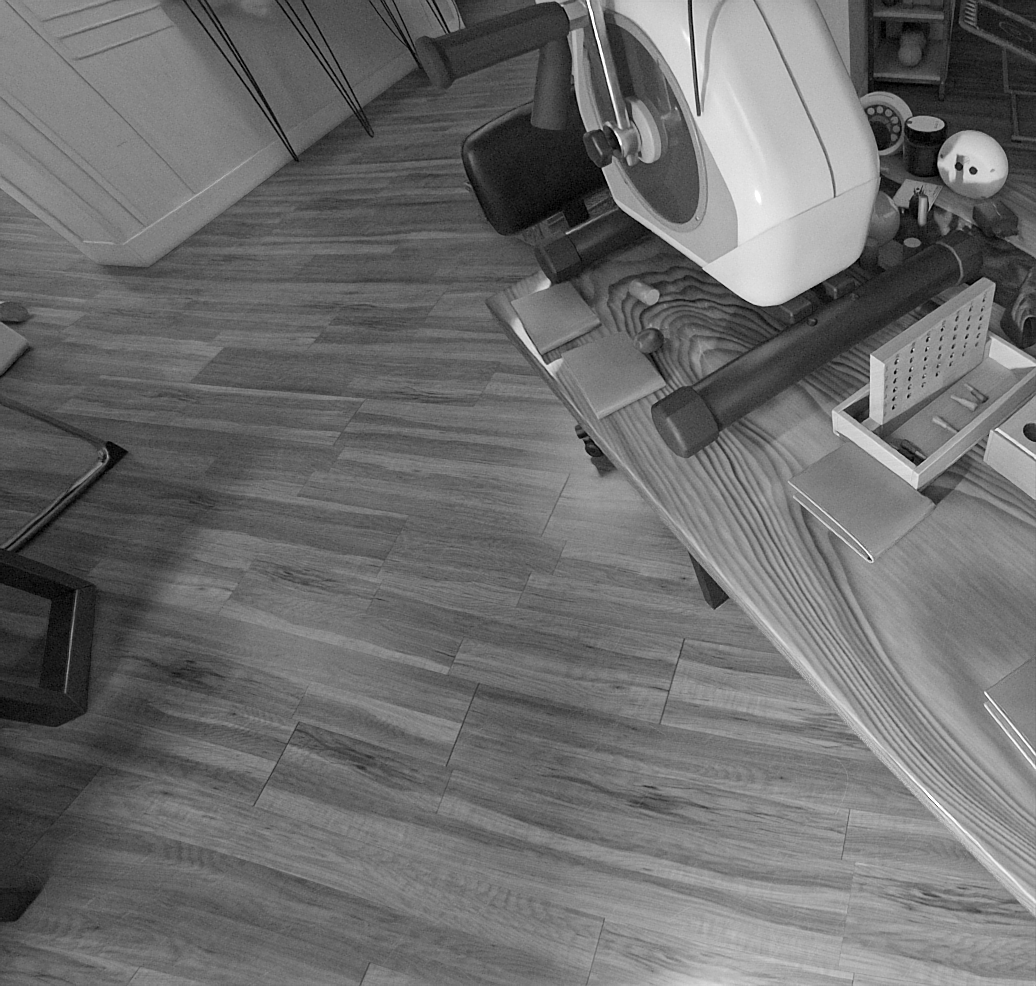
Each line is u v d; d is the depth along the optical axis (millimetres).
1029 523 644
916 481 647
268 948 1052
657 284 881
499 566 1522
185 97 2507
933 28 3063
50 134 2145
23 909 1097
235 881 1116
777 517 659
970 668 564
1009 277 864
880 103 999
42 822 1190
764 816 1195
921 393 698
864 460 678
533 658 1387
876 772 1236
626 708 1321
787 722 1298
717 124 546
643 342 768
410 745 1275
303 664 1382
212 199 2651
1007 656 568
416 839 1166
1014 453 638
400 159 2862
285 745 1271
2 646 1430
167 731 1292
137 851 1151
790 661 607
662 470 697
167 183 2486
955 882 1114
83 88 2216
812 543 641
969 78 3029
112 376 2034
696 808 1206
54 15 2133
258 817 1185
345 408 1863
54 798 1216
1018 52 2311
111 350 2123
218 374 2006
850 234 680
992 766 516
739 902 1107
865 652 576
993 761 518
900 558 628
